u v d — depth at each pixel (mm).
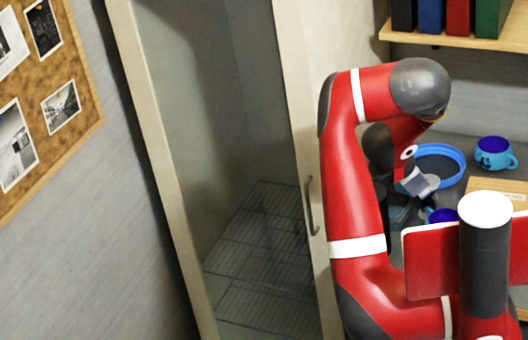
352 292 1511
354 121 1538
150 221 2514
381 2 2295
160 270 2611
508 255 1346
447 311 1486
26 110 1928
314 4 1868
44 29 1941
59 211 2112
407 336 1504
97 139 2211
